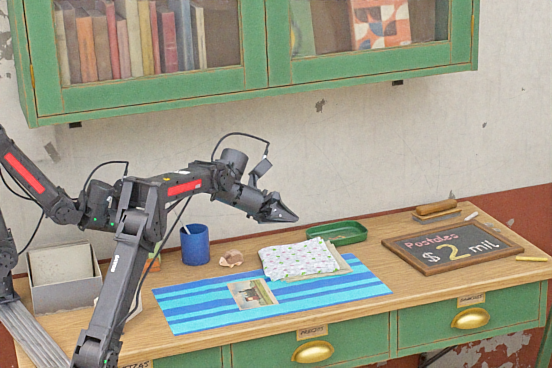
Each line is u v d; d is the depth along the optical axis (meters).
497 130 2.817
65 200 2.289
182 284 2.415
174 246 2.606
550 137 2.884
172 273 2.477
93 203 2.311
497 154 2.843
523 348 3.097
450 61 2.458
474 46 2.466
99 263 2.546
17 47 2.136
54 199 2.285
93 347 1.832
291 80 2.337
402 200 2.789
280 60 2.311
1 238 2.271
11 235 2.284
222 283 2.408
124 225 1.906
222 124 2.541
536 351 3.118
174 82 2.246
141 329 2.211
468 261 2.441
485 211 2.885
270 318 2.235
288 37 2.300
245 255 2.561
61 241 2.501
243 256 2.556
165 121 2.489
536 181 2.918
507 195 2.892
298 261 2.450
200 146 2.541
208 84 2.273
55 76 2.154
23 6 2.103
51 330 2.224
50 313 2.294
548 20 2.756
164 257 2.570
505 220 2.918
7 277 2.306
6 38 2.300
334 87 2.378
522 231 2.951
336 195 2.715
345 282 2.388
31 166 2.242
